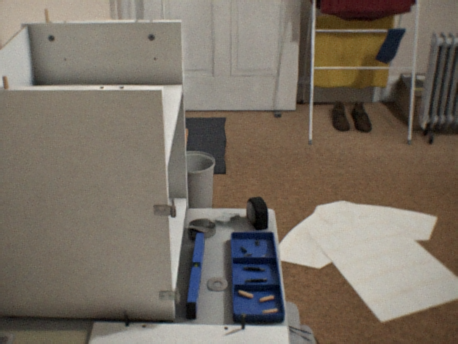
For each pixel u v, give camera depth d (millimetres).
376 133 3544
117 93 958
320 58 3604
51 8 1724
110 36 1313
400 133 3537
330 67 3333
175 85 1351
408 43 3782
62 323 1182
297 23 3575
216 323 1174
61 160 1020
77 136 998
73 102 970
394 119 3709
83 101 968
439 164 3201
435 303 2254
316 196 2950
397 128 3597
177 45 1315
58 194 1052
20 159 1024
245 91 3790
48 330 1166
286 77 3735
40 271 1134
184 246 1397
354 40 3547
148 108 968
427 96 3293
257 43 3648
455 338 2098
